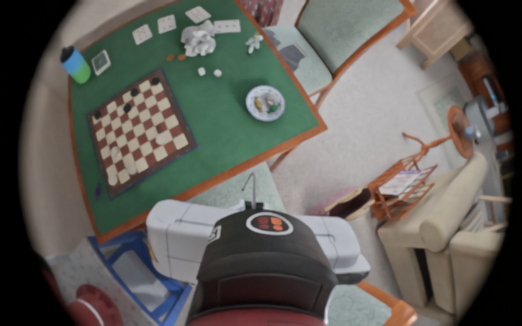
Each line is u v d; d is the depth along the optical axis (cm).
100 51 60.4
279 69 68.0
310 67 93.2
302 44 95.7
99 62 57.8
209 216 20.7
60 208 62.9
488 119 152.5
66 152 82.9
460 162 163.9
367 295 39.7
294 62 91.0
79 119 54.4
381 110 156.1
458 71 204.1
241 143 61.1
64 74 75.2
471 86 196.2
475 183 84.7
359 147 145.6
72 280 45.8
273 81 66.7
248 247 9.0
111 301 47.3
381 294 38.2
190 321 8.9
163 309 87.0
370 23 67.6
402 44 171.5
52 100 74.3
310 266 8.6
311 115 66.1
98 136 54.5
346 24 76.1
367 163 144.1
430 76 181.6
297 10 167.3
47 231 47.5
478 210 93.9
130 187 53.6
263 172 82.3
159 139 56.9
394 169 136.8
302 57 92.8
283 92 66.3
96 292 46.1
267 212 12.4
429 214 85.6
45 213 50.3
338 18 77.5
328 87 108.2
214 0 71.9
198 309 8.8
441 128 166.5
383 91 161.0
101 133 54.8
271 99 63.9
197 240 16.0
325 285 8.7
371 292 40.4
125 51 61.8
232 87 64.2
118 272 78.7
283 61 69.1
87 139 53.9
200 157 58.6
